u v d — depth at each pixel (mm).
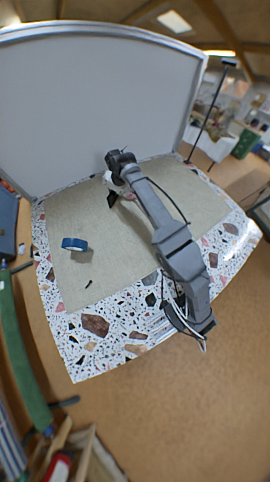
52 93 286
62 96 314
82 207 613
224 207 631
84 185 701
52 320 335
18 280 977
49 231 535
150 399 475
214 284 414
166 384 546
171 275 198
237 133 2103
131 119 546
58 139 455
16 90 213
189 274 180
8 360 527
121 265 465
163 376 590
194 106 3979
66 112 374
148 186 239
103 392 506
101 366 261
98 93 366
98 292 406
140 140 703
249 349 611
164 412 397
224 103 2972
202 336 199
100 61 259
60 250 487
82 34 163
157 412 401
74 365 254
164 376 589
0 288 638
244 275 1031
